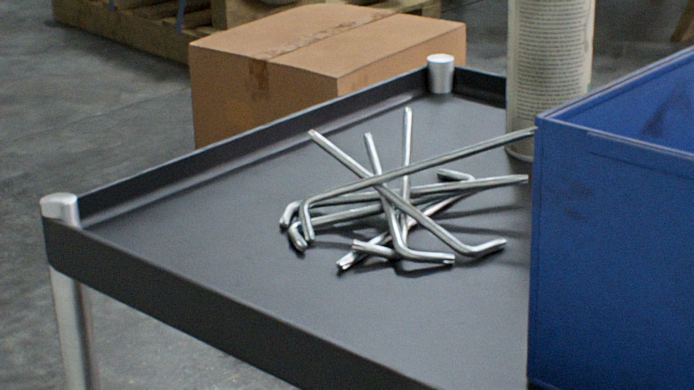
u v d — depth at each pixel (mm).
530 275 619
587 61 913
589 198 576
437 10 4004
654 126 666
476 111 1048
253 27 2677
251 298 740
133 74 3739
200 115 2620
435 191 839
